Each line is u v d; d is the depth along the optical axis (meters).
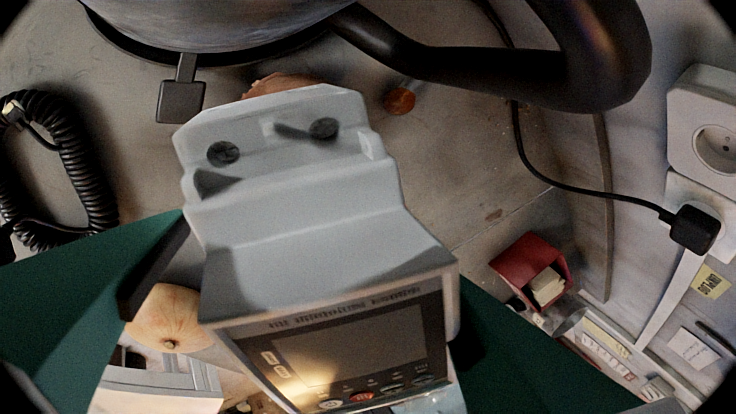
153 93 0.194
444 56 0.137
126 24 0.084
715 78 0.124
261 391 1.941
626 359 0.752
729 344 0.263
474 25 0.252
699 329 0.317
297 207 0.059
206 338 0.251
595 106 0.079
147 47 0.163
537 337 0.052
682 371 0.445
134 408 0.365
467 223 0.375
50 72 0.151
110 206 0.213
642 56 0.055
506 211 0.392
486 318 0.056
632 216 0.349
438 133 0.298
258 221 0.058
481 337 0.053
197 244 0.266
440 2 0.231
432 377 0.065
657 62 0.172
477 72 0.119
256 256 0.056
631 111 0.237
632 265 0.426
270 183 0.058
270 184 0.057
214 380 0.446
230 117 0.056
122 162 0.208
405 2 0.223
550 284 0.430
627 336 0.615
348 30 0.164
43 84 0.153
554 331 0.539
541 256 0.397
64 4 0.129
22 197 0.181
